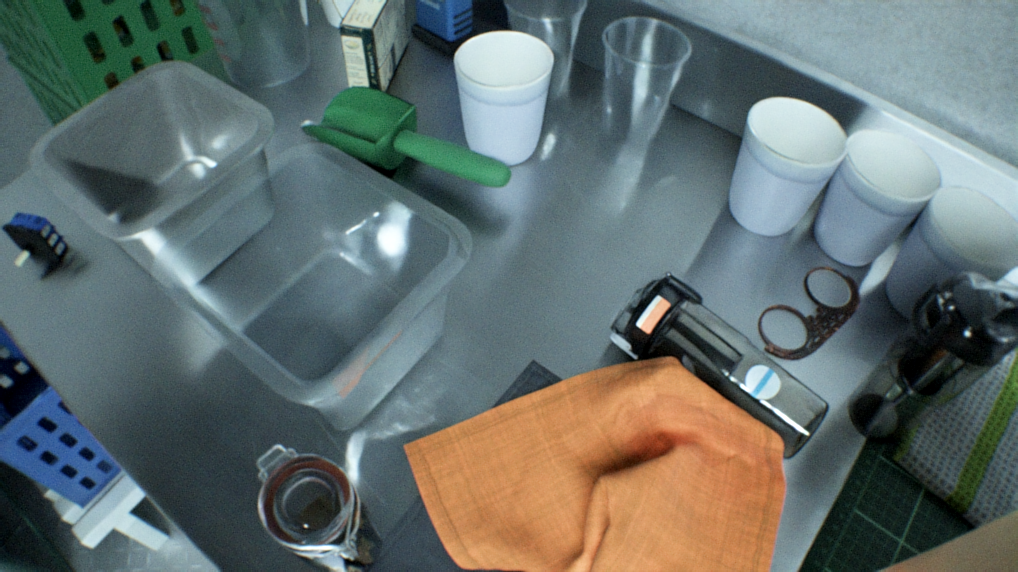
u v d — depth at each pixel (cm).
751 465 43.5
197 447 43.3
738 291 52.7
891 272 52.0
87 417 44.0
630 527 37.4
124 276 51.5
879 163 52.9
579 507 41.0
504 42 56.7
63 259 52.4
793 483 43.3
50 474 91.4
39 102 91.7
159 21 74.0
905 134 52.2
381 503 41.8
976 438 44.0
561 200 57.9
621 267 53.7
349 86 64.3
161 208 42.9
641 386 43.2
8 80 97.1
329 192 57.6
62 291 50.4
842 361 49.1
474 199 57.6
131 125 52.8
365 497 41.9
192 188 44.1
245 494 41.6
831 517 41.5
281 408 45.4
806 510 42.1
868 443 44.8
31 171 58.7
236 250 53.5
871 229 49.8
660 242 55.4
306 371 47.2
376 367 47.6
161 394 45.5
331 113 62.4
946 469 42.3
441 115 64.1
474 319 50.3
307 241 54.3
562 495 41.7
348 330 49.4
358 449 43.9
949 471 42.2
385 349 48.5
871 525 41.2
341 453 43.7
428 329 49.7
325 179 58.5
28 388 113.1
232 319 49.5
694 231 56.3
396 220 55.9
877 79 53.6
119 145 52.7
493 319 50.4
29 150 106.5
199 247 48.8
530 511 41.4
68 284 50.9
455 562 39.7
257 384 46.4
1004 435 44.1
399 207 56.8
